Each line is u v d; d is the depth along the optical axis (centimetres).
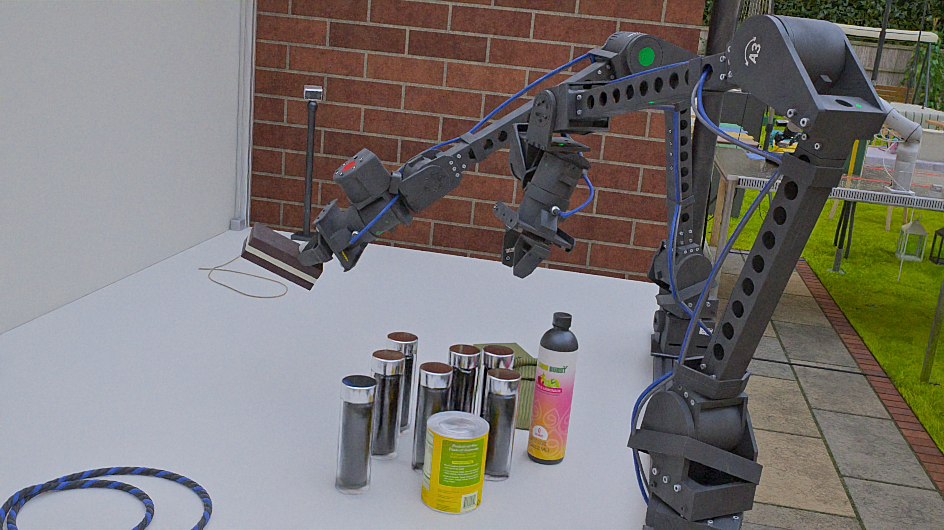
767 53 84.9
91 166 175.8
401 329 178.2
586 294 213.0
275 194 274.4
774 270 89.6
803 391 398.9
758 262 92.8
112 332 162.5
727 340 94.8
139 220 195.4
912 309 538.9
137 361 151.2
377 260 224.3
